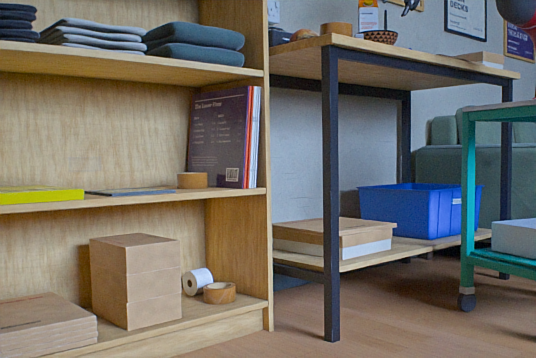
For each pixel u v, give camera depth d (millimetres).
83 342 1311
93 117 1642
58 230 1586
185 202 1879
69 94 1588
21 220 1511
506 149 2320
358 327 1744
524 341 1592
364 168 2578
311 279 1653
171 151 1832
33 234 1536
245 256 1775
